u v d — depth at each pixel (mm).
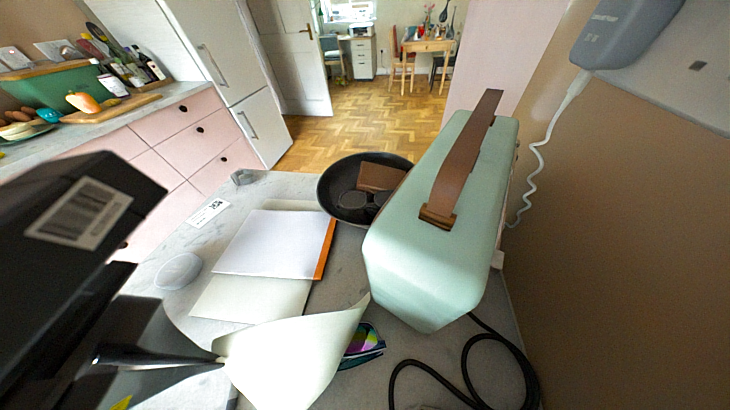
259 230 386
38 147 752
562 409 188
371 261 156
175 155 1172
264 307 295
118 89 1028
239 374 187
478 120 167
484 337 248
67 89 986
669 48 127
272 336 179
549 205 229
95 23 1188
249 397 217
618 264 152
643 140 144
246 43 1582
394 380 232
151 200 83
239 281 325
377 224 153
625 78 152
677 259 121
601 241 167
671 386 118
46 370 74
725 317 101
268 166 1972
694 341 111
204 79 1348
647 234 136
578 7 214
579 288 182
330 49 3468
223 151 1478
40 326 52
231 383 237
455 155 134
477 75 541
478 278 121
